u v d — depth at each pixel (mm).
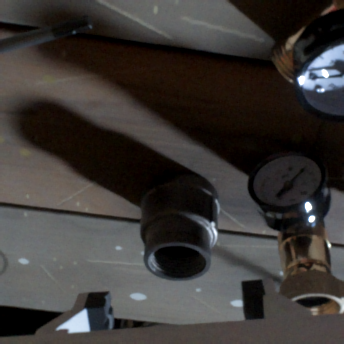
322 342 189
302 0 255
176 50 281
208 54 282
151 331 206
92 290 448
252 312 243
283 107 301
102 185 354
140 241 396
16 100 306
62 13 265
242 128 313
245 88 293
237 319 471
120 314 474
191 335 200
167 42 275
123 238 395
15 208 376
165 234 316
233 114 306
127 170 343
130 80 292
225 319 472
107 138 324
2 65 289
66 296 456
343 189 346
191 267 339
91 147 329
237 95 296
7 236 399
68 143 328
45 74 292
